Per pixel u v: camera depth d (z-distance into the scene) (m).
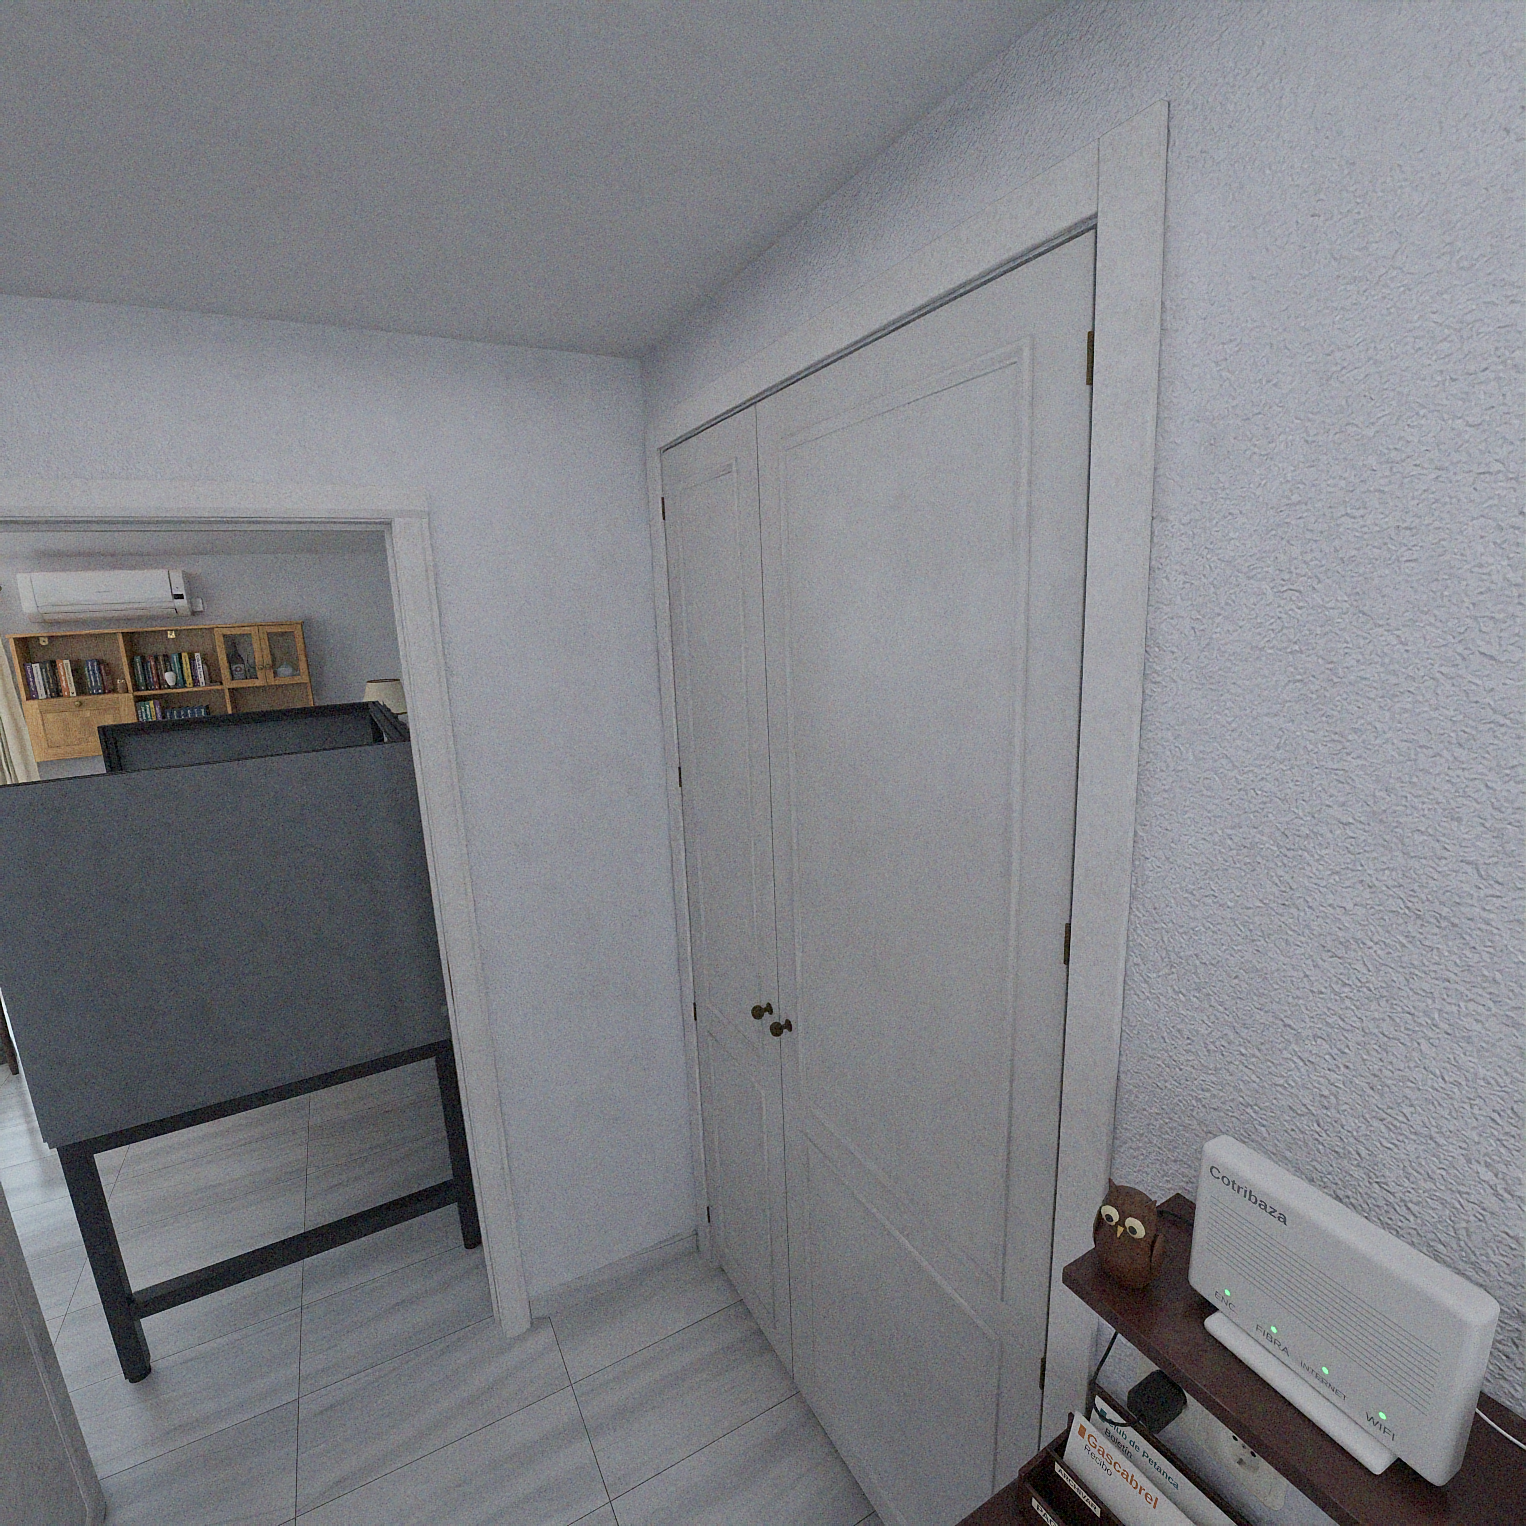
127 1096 1.740
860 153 0.975
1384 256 0.538
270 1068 1.884
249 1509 1.568
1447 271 0.508
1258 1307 0.605
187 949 1.765
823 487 1.184
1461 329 0.507
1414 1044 0.589
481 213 1.081
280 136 0.878
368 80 0.794
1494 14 0.465
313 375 1.458
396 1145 2.724
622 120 0.888
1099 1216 0.705
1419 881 0.573
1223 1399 0.580
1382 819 0.590
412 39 0.740
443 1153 2.676
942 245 0.892
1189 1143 0.777
